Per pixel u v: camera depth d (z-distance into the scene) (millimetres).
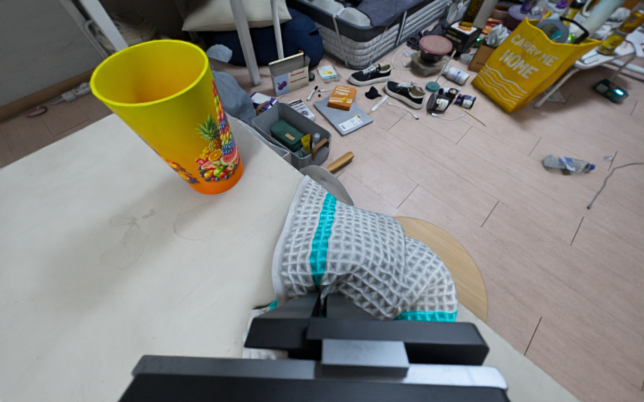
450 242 527
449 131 1317
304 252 178
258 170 286
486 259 966
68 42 1335
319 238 186
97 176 279
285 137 1186
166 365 66
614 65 1574
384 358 63
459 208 1080
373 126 1331
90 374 187
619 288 915
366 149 1248
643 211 1081
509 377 188
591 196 1117
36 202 262
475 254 976
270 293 218
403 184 1142
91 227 248
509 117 1376
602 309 878
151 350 195
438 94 1472
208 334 201
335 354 64
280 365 66
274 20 1257
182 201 264
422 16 1724
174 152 199
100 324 204
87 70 1460
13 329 202
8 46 1198
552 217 1062
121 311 209
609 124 1355
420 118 1366
